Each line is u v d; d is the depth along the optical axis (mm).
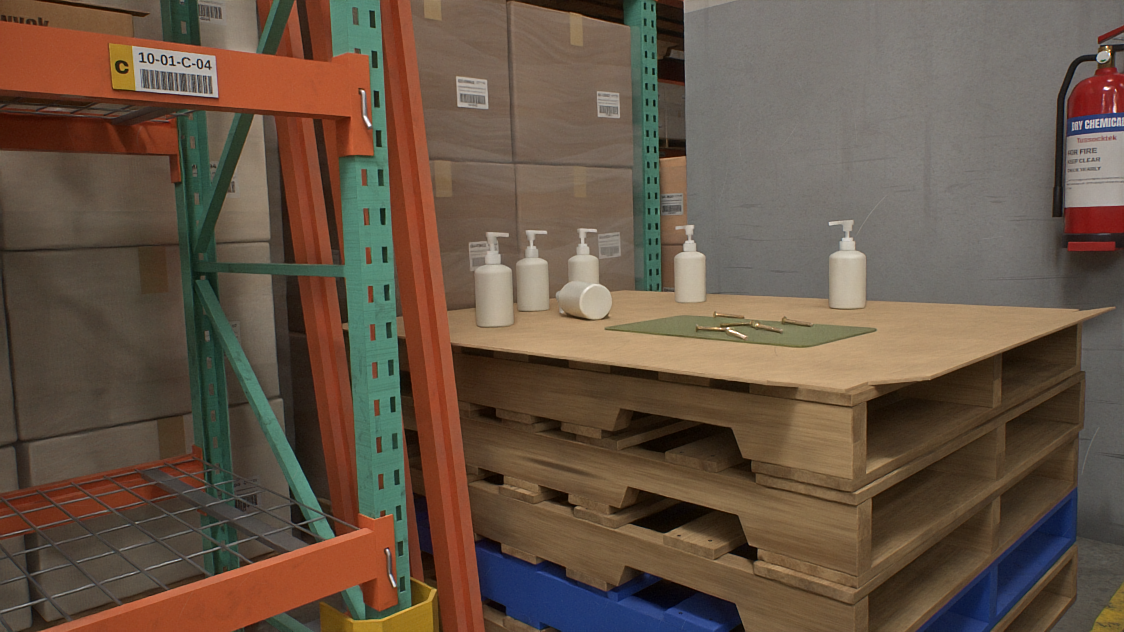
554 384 1346
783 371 1117
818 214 2496
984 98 2142
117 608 909
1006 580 1538
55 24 1070
